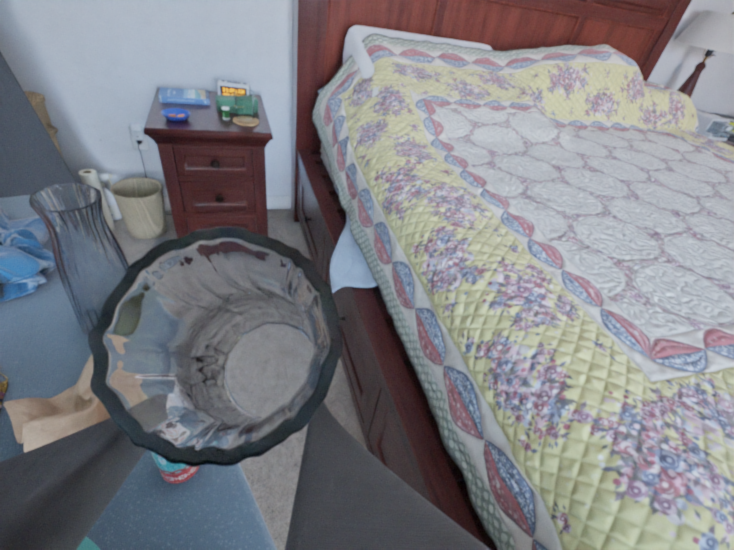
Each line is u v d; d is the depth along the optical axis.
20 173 1.225
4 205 0.735
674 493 0.469
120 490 0.404
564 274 0.784
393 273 1.022
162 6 1.598
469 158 1.203
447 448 0.804
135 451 0.112
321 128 1.643
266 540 0.391
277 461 1.204
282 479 1.166
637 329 0.684
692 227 1.052
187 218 1.661
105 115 1.784
